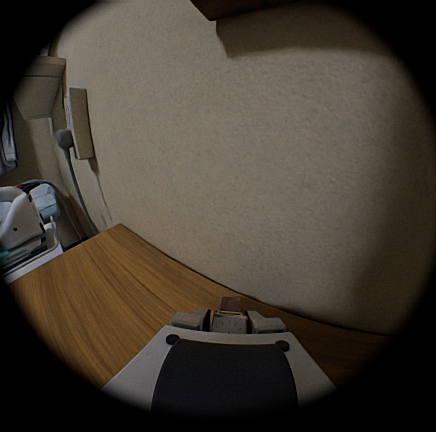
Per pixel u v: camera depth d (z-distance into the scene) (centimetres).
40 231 17.8
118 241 19.2
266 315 10.6
